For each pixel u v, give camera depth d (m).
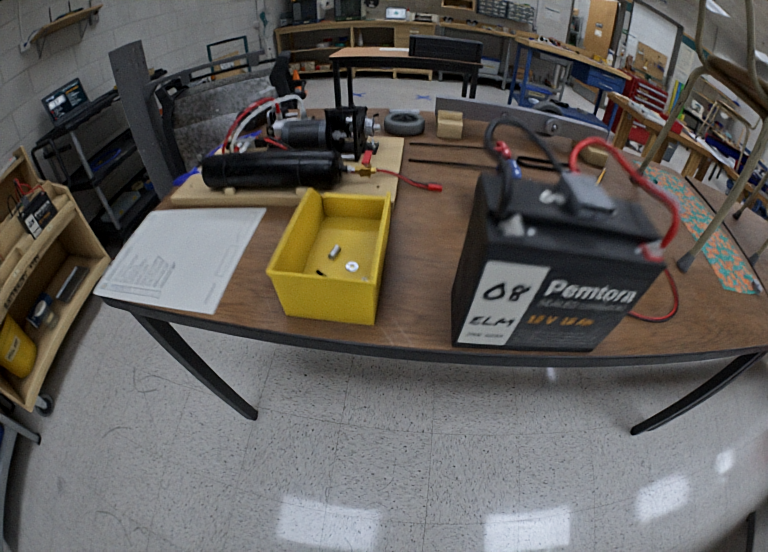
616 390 0.968
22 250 0.645
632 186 0.600
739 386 0.826
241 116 0.491
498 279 0.234
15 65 0.433
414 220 0.465
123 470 0.712
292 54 4.079
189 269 0.395
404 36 3.386
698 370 0.957
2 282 0.563
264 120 0.792
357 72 4.267
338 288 0.298
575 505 0.701
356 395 1.012
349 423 0.944
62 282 1.095
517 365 0.329
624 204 0.230
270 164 0.447
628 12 2.553
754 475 0.447
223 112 1.116
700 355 0.294
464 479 0.812
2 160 0.610
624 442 0.819
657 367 1.009
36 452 0.597
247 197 0.484
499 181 0.238
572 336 0.285
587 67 2.268
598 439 0.848
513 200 0.220
